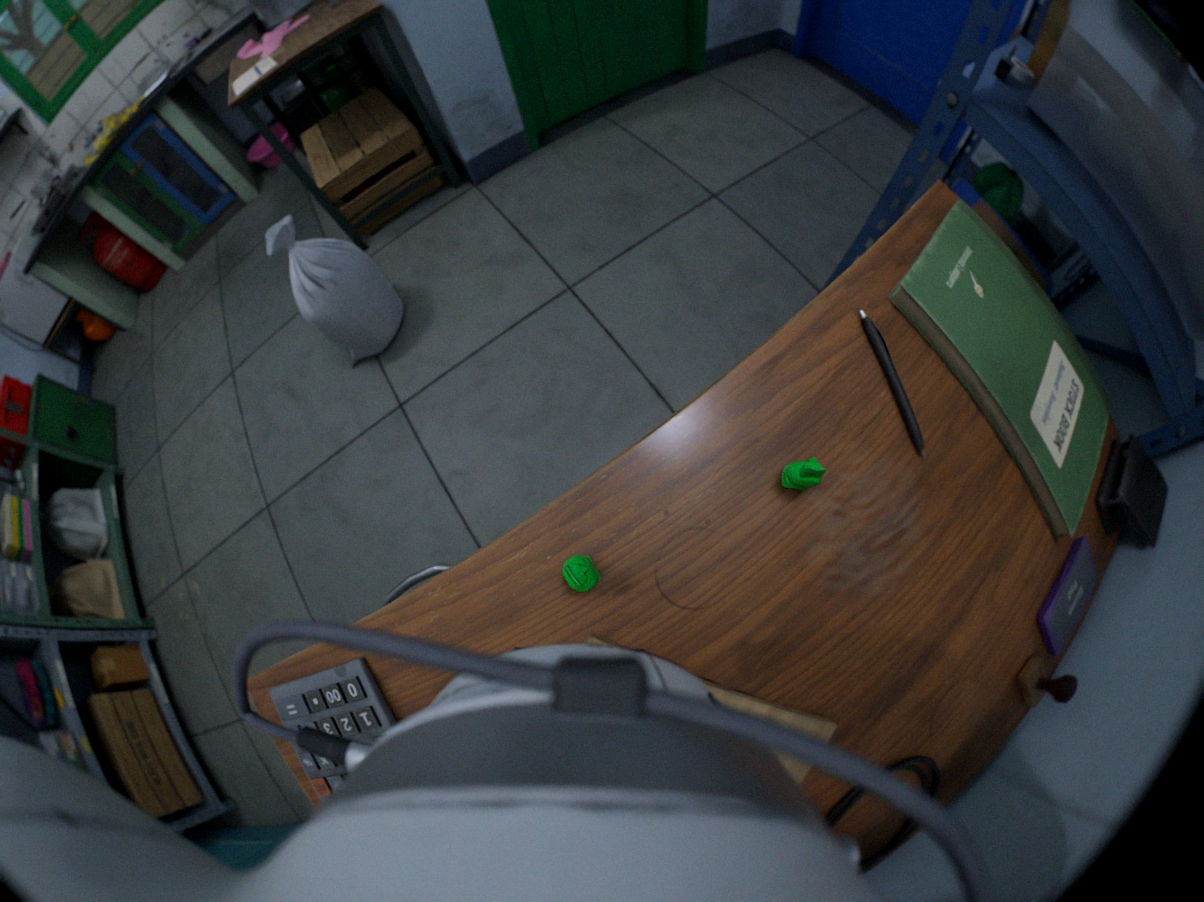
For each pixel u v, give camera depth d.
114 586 1.066
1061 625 0.130
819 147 1.253
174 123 1.215
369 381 1.250
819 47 1.392
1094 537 0.147
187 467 1.306
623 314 1.163
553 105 1.399
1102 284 0.386
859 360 0.283
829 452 0.267
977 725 0.141
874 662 0.203
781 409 0.286
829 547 0.244
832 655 0.215
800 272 1.102
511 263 1.295
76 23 0.638
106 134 0.966
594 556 0.278
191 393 1.430
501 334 1.214
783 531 0.257
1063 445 0.181
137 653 0.937
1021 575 0.179
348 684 0.256
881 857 0.107
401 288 1.349
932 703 0.170
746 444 0.283
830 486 0.259
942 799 0.118
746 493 0.272
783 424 0.282
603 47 1.263
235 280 1.598
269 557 1.113
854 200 1.149
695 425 0.296
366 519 1.100
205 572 1.136
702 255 1.181
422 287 1.332
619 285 1.197
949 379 0.258
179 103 1.202
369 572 1.045
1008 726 0.122
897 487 0.244
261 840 0.598
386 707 0.254
